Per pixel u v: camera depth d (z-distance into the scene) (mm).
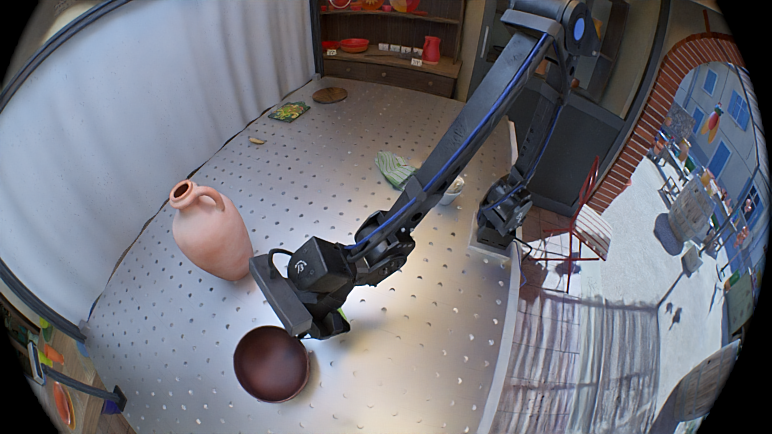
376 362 429
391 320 490
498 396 365
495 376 397
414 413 355
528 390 973
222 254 418
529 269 1528
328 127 968
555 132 1420
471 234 621
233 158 839
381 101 1132
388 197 722
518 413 885
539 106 323
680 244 1512
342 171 792
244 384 337
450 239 630
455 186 668
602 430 590
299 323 250
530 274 1501
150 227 608
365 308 507
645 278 1333
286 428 318
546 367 1050
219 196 396
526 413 874
